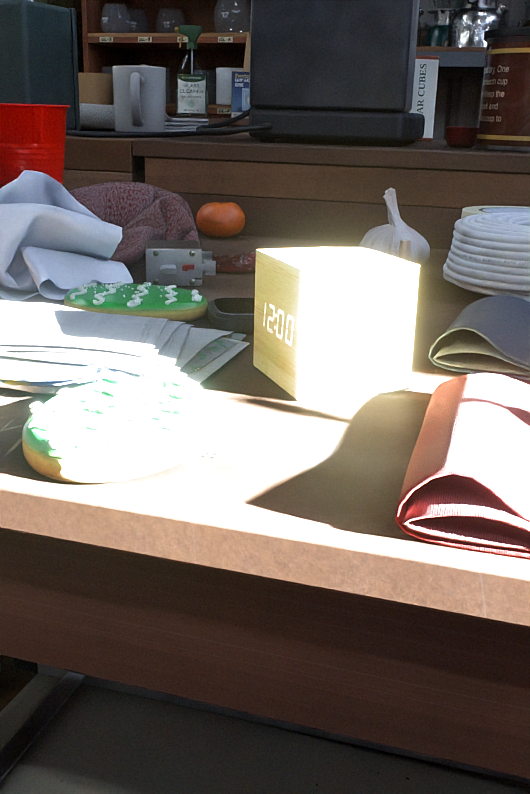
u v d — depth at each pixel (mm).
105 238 617
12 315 490
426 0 2891
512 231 632
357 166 956
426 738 339
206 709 867
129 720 853
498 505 281
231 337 526
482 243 644
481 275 642
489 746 331
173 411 355
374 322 419
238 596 347
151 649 368
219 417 394
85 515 309
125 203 823
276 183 988
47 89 1114
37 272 595
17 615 386
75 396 372
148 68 1259
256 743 827
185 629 360
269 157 980
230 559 295
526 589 265
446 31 2642
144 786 770
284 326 424
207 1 3064
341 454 355
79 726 843
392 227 727
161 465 328
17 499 316
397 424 392
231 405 411
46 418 345
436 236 950
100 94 2812
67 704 874
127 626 369
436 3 2634
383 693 339
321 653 342
